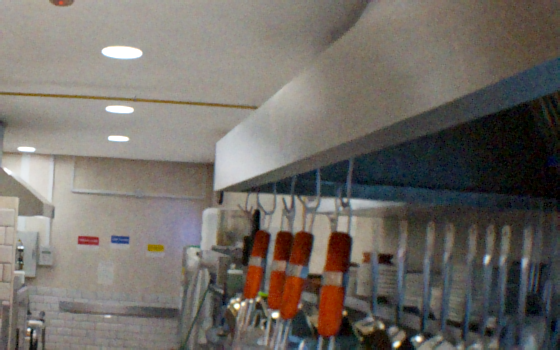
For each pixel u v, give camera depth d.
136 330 9.130
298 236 0.840
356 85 0.554
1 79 4.564
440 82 0.381
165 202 9.186
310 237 0.829
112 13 2.960
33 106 5.571
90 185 9.297
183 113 5.394
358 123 0.548
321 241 4.037
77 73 4.235
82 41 3.470
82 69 4.114
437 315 1.821
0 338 3.893
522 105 1.367
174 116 5.572
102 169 9.291
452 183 1.381
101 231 9.251
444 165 1.386
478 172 1.375
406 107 0.440
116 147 8.058
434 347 1.304
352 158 0.711
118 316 9.166
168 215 9.173
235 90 4.352
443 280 1.325
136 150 8.224
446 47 0.369
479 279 1.588
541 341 1.204
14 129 7.054
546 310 1.222
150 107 5.243
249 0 2.604
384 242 2.976
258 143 0.989
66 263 9.275
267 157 0.922
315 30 2.879
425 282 1.326
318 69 0.677
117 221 9.237
